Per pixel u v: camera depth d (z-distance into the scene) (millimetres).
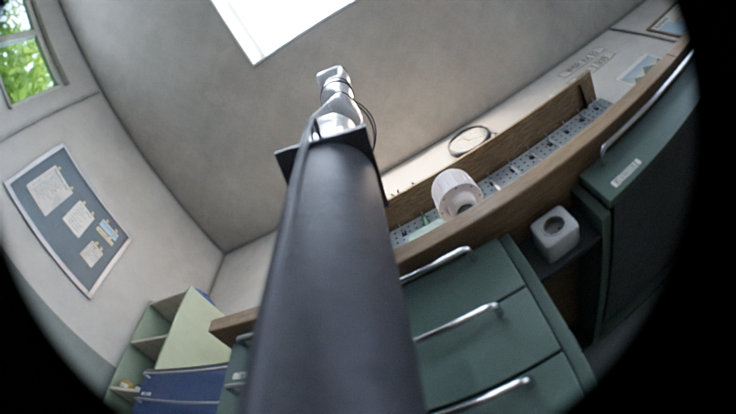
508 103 2082
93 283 1242
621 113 417
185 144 2227
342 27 1983
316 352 154
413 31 1993
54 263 1060
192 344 1215
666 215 396
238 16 2267
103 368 936
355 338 166
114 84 2056
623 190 352
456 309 396
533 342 275
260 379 101
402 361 161
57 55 1664
